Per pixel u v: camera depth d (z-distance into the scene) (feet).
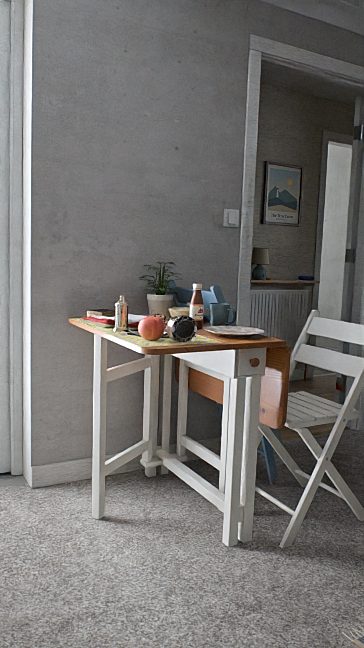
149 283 7.596
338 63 9.174
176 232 8.117
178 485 7.774
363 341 6.666
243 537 6.249
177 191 8.036
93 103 7.243
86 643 4.523
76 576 5.475
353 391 6.394
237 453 6.037
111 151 7.455
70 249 7.352
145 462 7.703
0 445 7.789
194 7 7.779
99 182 7.430
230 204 8.522
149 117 7.662
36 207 7.054
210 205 8.345
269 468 7.838
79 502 7.119
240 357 5.858
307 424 6.286
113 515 6.802
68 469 7.702
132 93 7.491
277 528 6.624
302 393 7.437
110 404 7.949
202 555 5.961
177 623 4.824
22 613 4.867
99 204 7.471
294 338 14.391
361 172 10.553
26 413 7.594
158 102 7.699
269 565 5.808
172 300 7.643
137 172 7.685
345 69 9.268
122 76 7.388
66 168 7.180
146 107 7.620
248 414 6.088
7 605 4.968
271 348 6.217
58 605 5.004
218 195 8.392
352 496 6.728
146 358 7.443
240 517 6.217
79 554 5.883
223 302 6.985
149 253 7.941
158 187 7.876
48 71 6.899
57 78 6.967
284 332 14.176
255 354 5.954
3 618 4.786
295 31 8.706
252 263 13.366
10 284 7.497
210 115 8.141
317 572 5.703
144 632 4.689
